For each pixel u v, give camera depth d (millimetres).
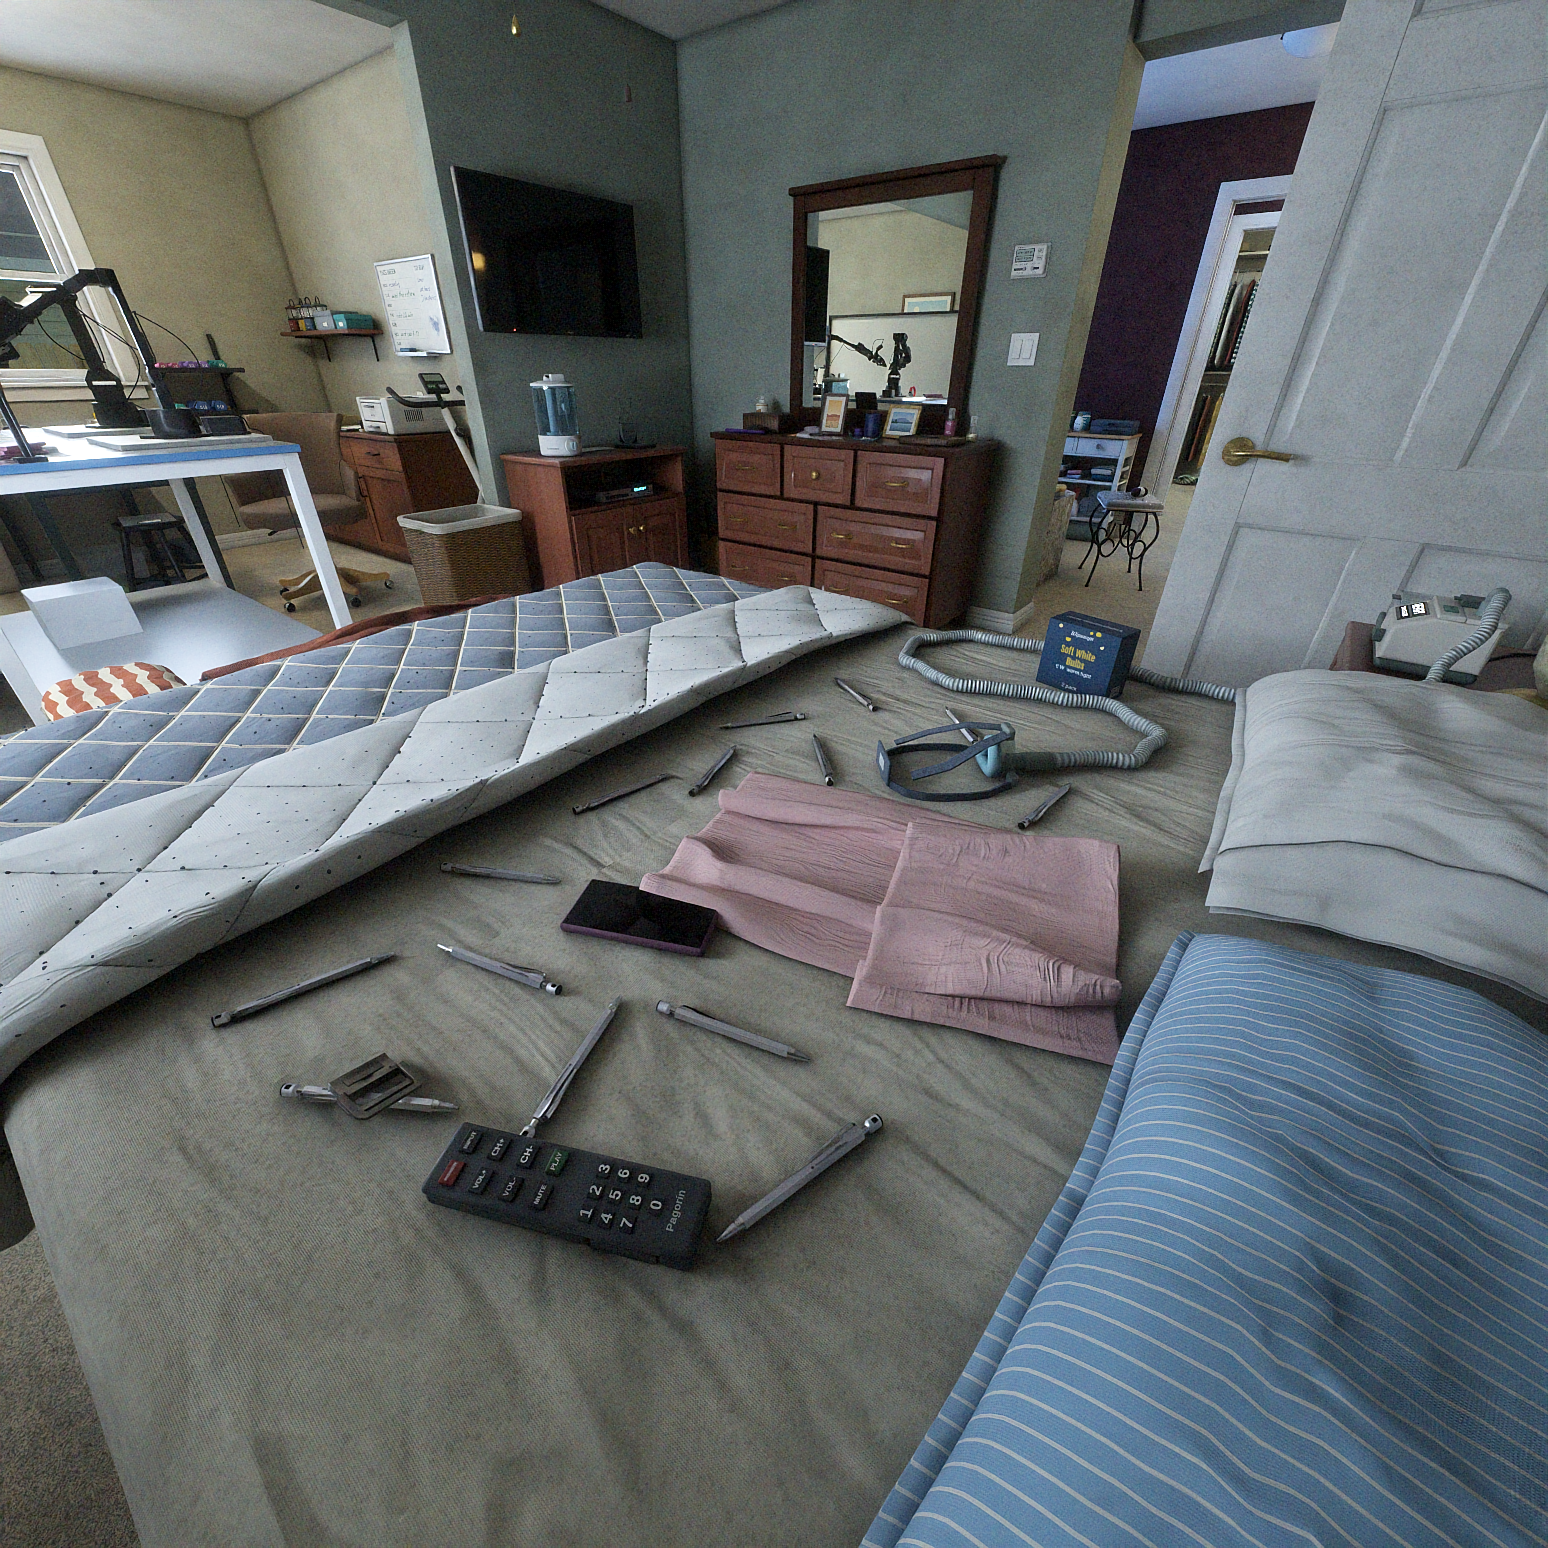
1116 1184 377
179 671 2266
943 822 832
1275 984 463
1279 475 1606
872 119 2794
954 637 1381
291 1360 384
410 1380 377
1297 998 448
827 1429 360
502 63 2621
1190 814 864
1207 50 3185
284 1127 502
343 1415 364
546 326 2992
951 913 656
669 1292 413
